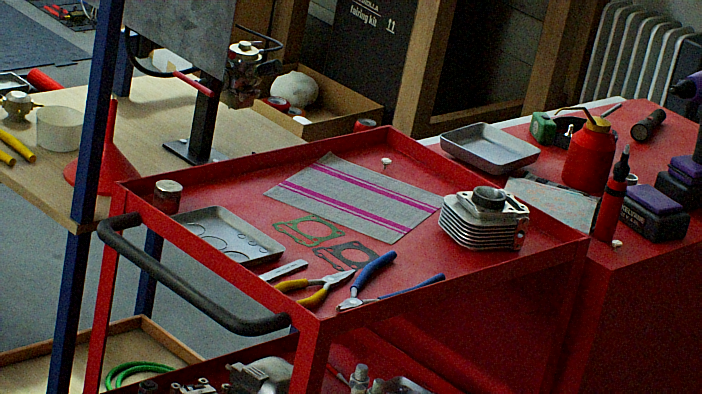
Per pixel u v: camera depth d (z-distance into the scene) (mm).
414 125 4677
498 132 2985
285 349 2938
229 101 2811
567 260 2620
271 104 5003
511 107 4995
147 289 3301
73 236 2548
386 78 5204
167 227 2429
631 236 2767
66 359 2632
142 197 2535
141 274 3302
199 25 2631
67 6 5674
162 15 2687
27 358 3136
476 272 2456
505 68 5496
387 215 2636
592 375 2736
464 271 2516
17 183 2617
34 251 4141
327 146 2791
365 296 2389
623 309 2717
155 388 2627
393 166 2812
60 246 4188
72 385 3090
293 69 5332
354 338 3024
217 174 2634
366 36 5246
